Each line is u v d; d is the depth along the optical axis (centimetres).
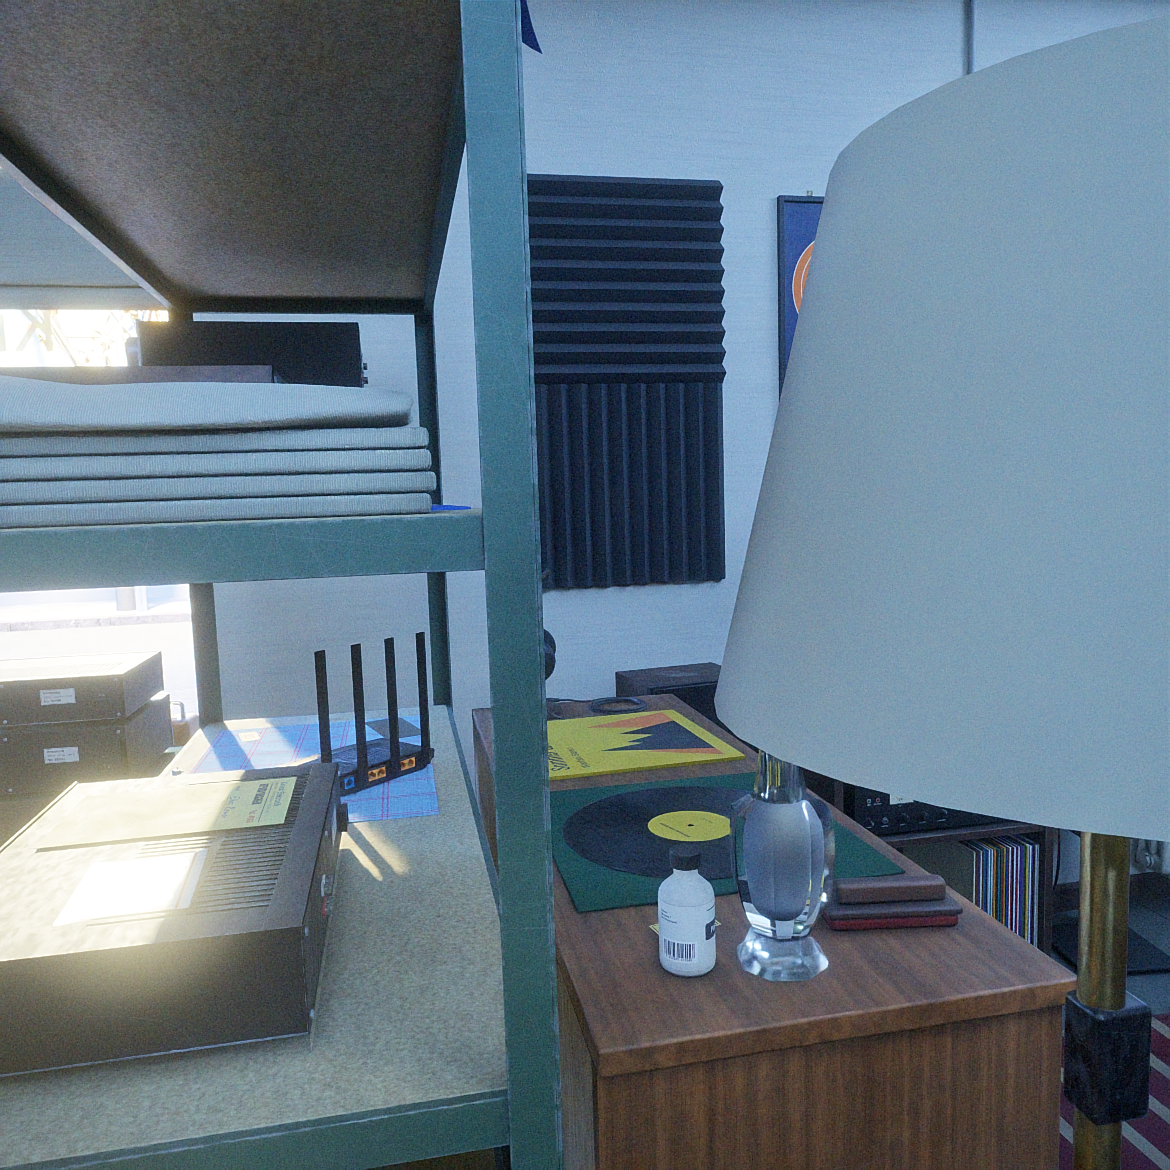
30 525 56.7
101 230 117.4
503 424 56.3
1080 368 30.6
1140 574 29.1
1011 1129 74.7
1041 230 31.9
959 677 31.7
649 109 229.2
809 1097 70.7
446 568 56.7
